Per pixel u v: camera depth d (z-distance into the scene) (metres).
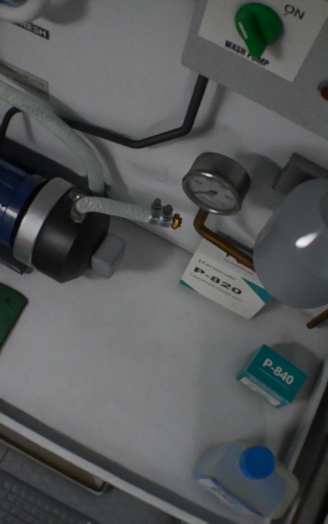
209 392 0.875
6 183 0.791
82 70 0.682
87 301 0.900
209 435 0.849
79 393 0.843
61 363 0.856
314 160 0.627
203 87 0.563
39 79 0.738
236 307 0.913
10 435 1.589
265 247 0.613
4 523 1.497
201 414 0.860
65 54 0.670
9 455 1.577
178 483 0.814
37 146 0.897
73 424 0.824
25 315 0.875
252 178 0.710
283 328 0.935
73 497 1.562
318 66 0.434
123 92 0.683
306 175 0.624
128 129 0.745
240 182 0.606
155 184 0.830
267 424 0.869
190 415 0.856
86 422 0.828
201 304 0.929
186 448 0.836
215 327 0.917
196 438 0.844
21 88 0.776
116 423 0.834
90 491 1.532
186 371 0.882
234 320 0.927
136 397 0.854
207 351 0.900
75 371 0.854
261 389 0.856
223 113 0.633
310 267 0.554
